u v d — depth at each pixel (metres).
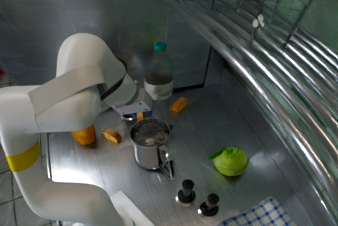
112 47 0.609
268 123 0.796
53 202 0.386
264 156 0.852
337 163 0.286
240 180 0.797
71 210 0.393
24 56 0.509
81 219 0.407
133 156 0.782
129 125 0.834
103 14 0.499
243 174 0.809
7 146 0.295
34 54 0.513
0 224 1.368
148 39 0.641
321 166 0.272
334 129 0.311
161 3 0.532
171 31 0.645
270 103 0.308
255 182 0.802
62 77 0.265
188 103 0.914
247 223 0.729
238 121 0.905
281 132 0.777
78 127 0.308
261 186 0.799
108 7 0.489
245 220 0.732
